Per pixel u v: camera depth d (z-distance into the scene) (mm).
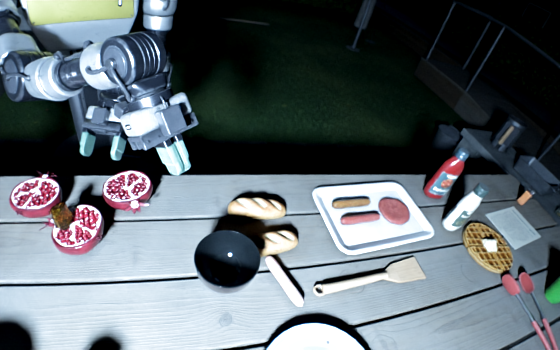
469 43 5873
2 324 408
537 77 4568
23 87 457
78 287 494
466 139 2147
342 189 841
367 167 2261
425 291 659
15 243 515
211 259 568
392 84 3774
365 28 5982
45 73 424
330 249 694
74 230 518
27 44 504
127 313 487
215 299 547
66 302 469
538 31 4476
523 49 4817
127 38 349
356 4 6705
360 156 2349
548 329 614
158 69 402
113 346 441
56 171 1030
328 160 1456
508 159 1971
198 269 518
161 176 741
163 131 399
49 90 440
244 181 795
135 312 492
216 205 715
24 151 1610
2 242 508
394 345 549
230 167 1265
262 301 565
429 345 560
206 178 772
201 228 657
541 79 4489
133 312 491
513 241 861
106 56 355
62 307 461
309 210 771
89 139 633
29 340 407
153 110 392
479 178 1098
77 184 659
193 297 540
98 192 658
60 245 490
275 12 5219
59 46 680
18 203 525
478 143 2043
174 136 429
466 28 6014
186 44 3260
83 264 528
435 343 566
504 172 1844
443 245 788
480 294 683
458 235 826
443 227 837
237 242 575
